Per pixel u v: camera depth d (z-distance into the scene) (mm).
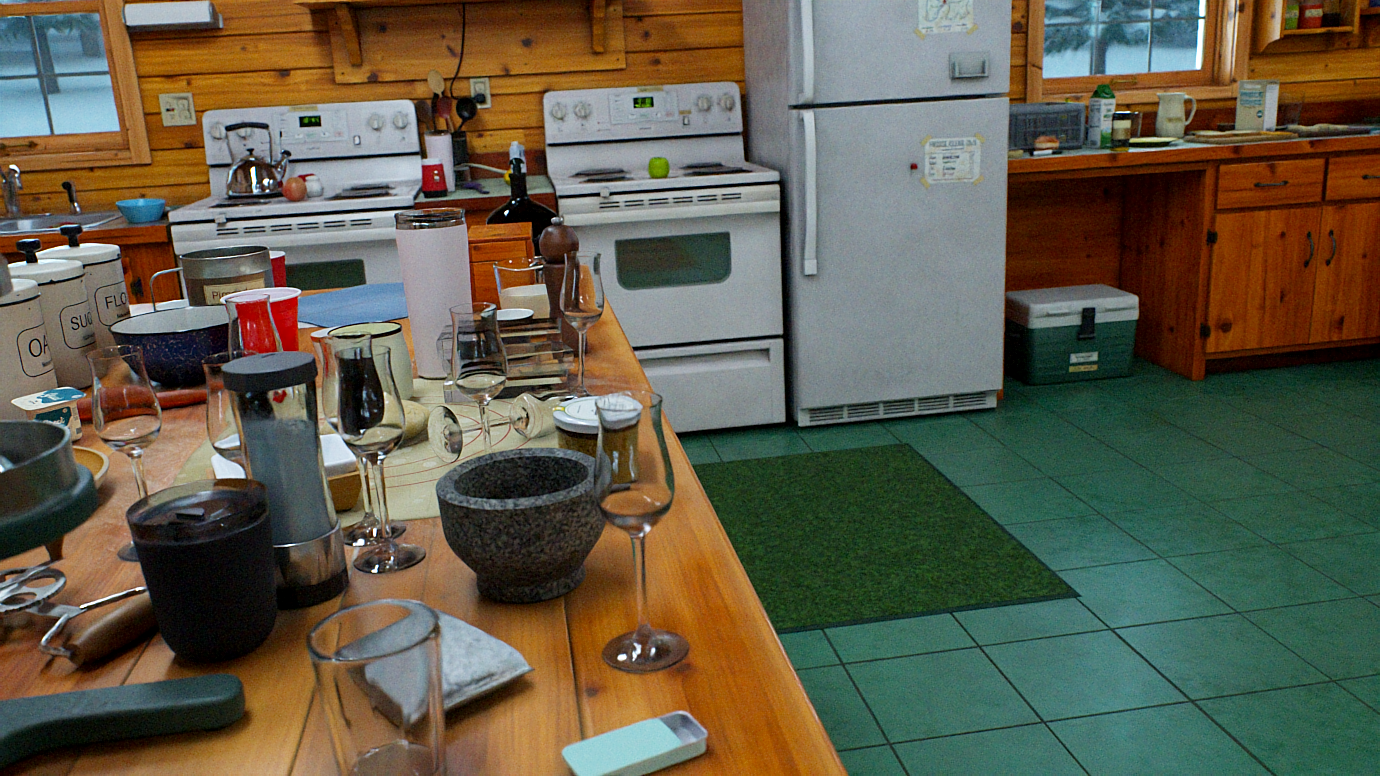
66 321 1470
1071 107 4292
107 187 4188
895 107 3790
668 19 4351
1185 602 2677
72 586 886
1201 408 4097
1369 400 4085
